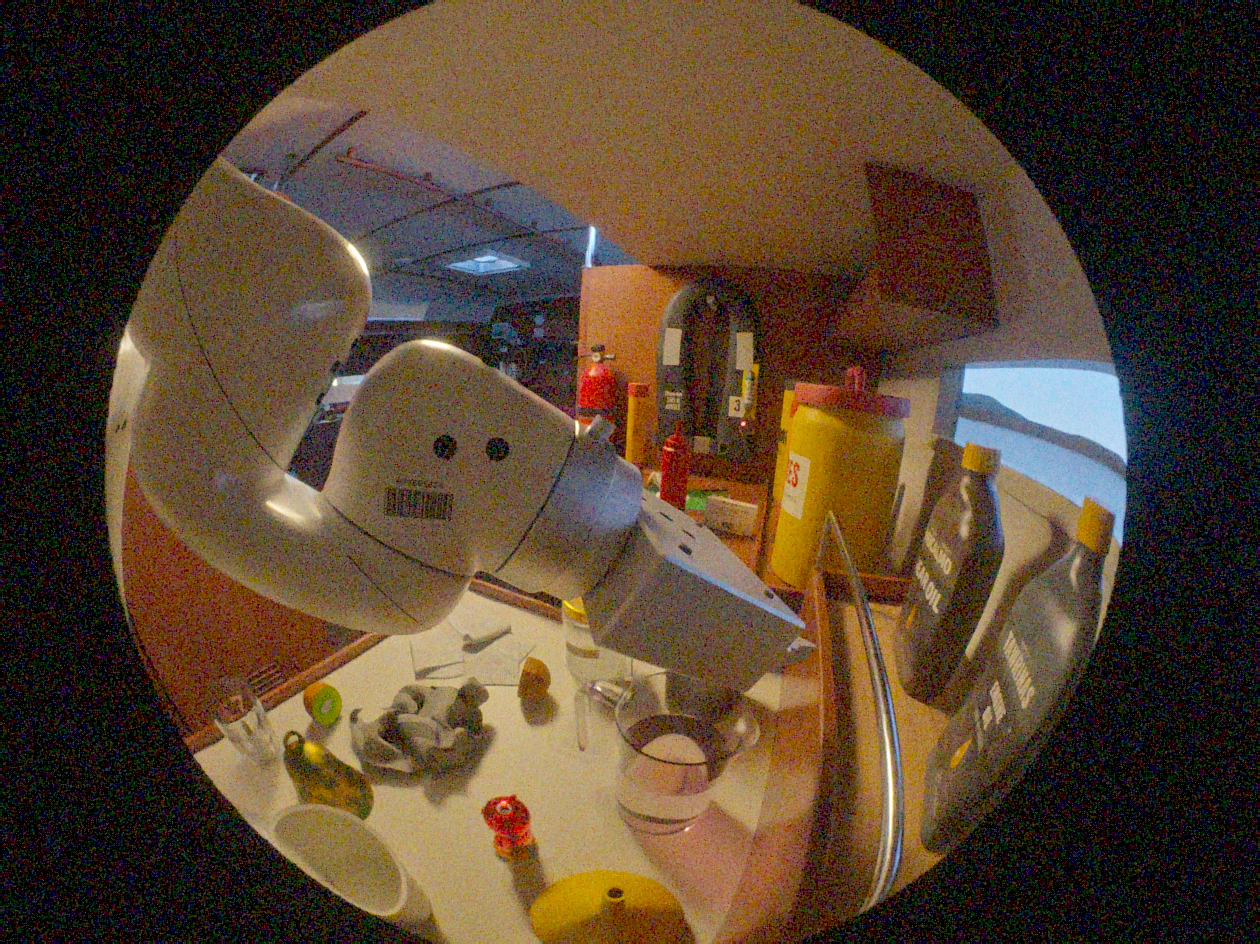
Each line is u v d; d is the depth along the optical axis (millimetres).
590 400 1203
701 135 380
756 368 1049
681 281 1135
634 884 177
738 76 236
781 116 297
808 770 198
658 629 140
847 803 167
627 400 1285
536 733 390
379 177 1105
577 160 475
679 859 231
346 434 125
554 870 215
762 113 301
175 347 55
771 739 378
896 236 354
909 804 144
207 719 523
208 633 650
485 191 1420
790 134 333
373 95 215
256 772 195
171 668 441
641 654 142
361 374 3523
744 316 1029
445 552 134
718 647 150
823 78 196
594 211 703
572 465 149
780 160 409
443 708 359
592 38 192
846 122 265
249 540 84
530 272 3154
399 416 124
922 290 359
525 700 442
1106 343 72
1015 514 271
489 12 126
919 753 189
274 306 78
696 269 1109
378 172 967
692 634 145
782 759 289
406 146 912
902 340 623
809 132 315
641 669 516
